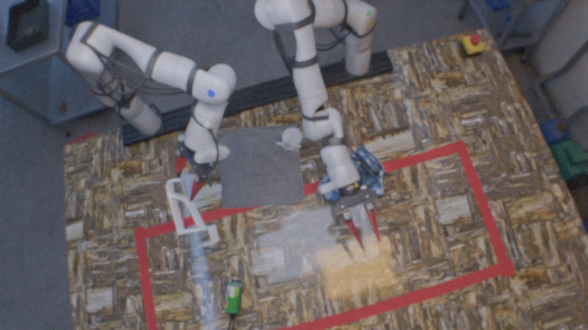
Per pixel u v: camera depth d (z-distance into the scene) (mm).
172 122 1460
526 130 1304
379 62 1432
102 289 1308
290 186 1347
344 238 1267
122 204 1407
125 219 1385
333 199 1277
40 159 2587
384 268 1219
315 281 1233
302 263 1257
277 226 1308
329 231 1280
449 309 1150
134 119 1315
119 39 780
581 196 2035
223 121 1465
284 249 1279
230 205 1351
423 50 1462
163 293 1279
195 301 1257
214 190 1378
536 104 2254
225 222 1335
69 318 2179
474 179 1273
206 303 1251
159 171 1431
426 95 1397
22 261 2343
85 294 1309
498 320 1117
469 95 1376
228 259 1291
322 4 938
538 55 2255
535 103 2257
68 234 1396
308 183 1343
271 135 1419
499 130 1318
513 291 1138
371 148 1356
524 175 1254
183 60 794
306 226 1295
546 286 1127
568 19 1895
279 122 1434
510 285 1146
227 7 2806
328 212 1302
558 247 1160
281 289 1238
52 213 2430
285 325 1199
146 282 1298
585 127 1995
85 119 2642
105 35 775
